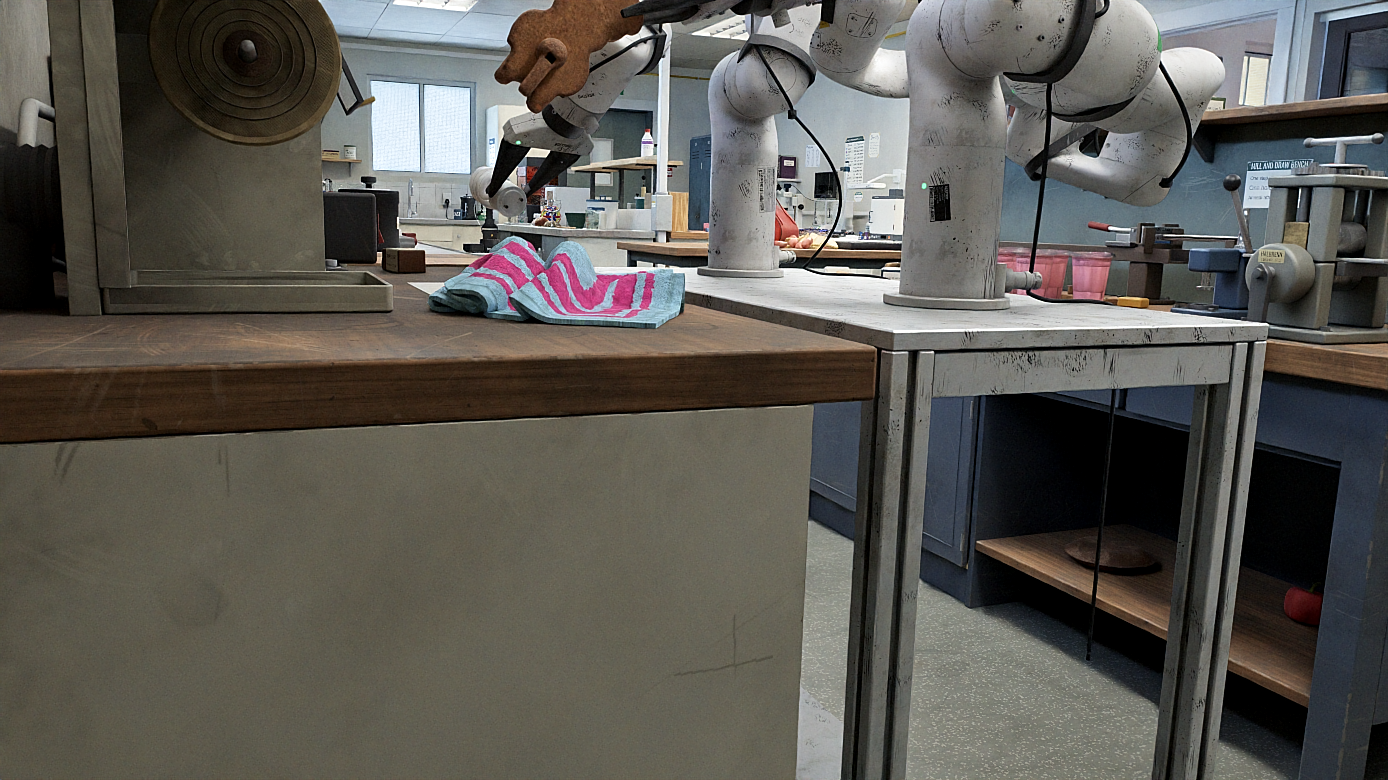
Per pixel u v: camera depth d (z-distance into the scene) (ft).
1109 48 3.028
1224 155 8.434
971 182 3.227
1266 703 7.179
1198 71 3.455
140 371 1.721
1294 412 5.895
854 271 22.181
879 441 2.641
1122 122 3.457
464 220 30.622
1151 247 8.358
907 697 2.775
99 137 2.381
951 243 3.261
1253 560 8.152
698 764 2.273
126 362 1.739
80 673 1.762
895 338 2.570
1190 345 2.975
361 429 1.875
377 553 1.924
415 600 1.966
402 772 2.013
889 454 2.621
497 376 1.956
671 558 2.163
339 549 1.895
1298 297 5.845
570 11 3.363
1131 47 3.051
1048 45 2.974
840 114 28.472
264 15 2.785
